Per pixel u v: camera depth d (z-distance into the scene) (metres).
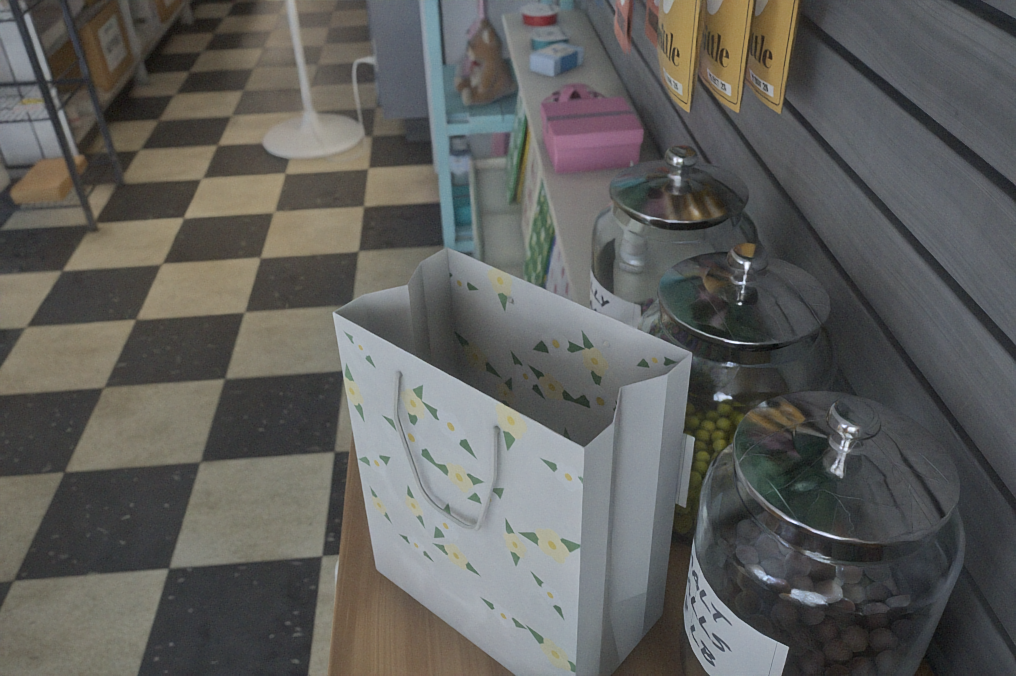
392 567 0.679
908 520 0.457
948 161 0.537
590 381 0.583
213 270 2.665
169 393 2.187
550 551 0.514
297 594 1.676
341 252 2.728
